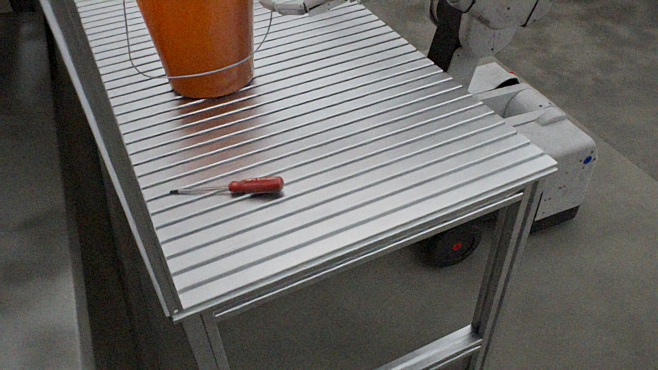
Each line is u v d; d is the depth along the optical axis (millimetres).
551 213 1790
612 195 2008
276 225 907
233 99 1181
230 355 1588
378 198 952
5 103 873
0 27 1062
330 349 1591
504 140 1049
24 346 557
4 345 555
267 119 1124
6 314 582
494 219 1941
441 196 944
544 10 1220
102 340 962
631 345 1571
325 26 1417
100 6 1536
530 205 1063
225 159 1035
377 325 1644
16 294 603
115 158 595
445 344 1344
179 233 902
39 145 803
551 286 1726
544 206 1749
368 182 976
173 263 856
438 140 1055
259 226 918
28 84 923
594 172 2100
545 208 1758
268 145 1062
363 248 890
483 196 958
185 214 933
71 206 759
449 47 1500
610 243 1844
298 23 1425
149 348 1472
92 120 557
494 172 993
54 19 486
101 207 1504
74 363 549
